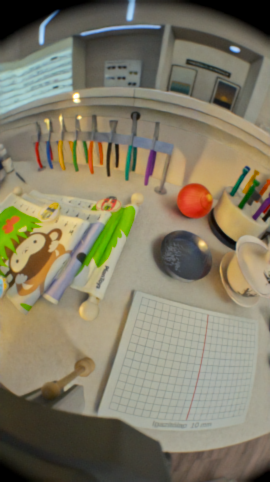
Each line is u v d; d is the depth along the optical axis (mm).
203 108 180
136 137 241
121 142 251
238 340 161
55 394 52
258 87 563
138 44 671
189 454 412
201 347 157
